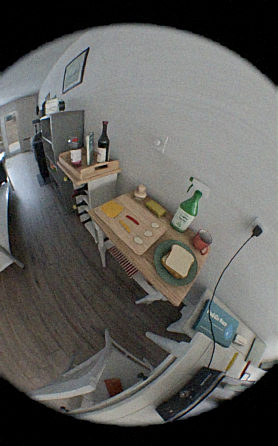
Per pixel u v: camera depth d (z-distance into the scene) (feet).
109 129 2.163
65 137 2.577
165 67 0.640
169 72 0.689
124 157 2.316
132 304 3.009
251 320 1.280
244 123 0.595
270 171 0.630
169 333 2.491
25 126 7.806
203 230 1.597
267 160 0.604
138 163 2.139
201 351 0.661
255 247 1.117
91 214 1.750
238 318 1.559
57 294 2.735
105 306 2.850
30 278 2.751
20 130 7.666
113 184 2.826
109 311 2.775
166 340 1.453
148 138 1.690
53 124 2.028
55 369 1.095
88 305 2.769
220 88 0.483
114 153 2.467
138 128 1.698
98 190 2.603
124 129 1.906
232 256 1.495
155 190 2.175
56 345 1.709
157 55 0.478
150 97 1.181
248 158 0.802
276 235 0.785
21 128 7.611
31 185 5.672
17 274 2.647
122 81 1.188
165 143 1.519
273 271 0.870
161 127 1.422
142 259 1.424
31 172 6.698
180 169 1.604
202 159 1.279
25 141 9.394
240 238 1.296
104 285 3.248
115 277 3.470
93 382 0.286
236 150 0.874
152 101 1.214
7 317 1.558
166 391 0.319
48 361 1.216
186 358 0.626
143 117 1.502
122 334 2.386
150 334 2.175
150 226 1.691
